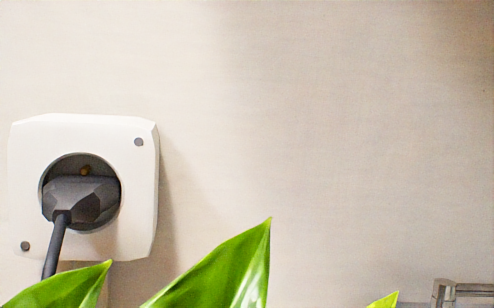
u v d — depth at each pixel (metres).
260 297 0.083
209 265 0.082
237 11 0.287
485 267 0.332
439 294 0.253
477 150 0.318
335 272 0.320
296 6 0.290
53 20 0.276
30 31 0.275
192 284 0.079
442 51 0.305
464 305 0.314
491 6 0.304
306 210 0.311
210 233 0.306
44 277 0.189
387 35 0.299
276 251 0.313
